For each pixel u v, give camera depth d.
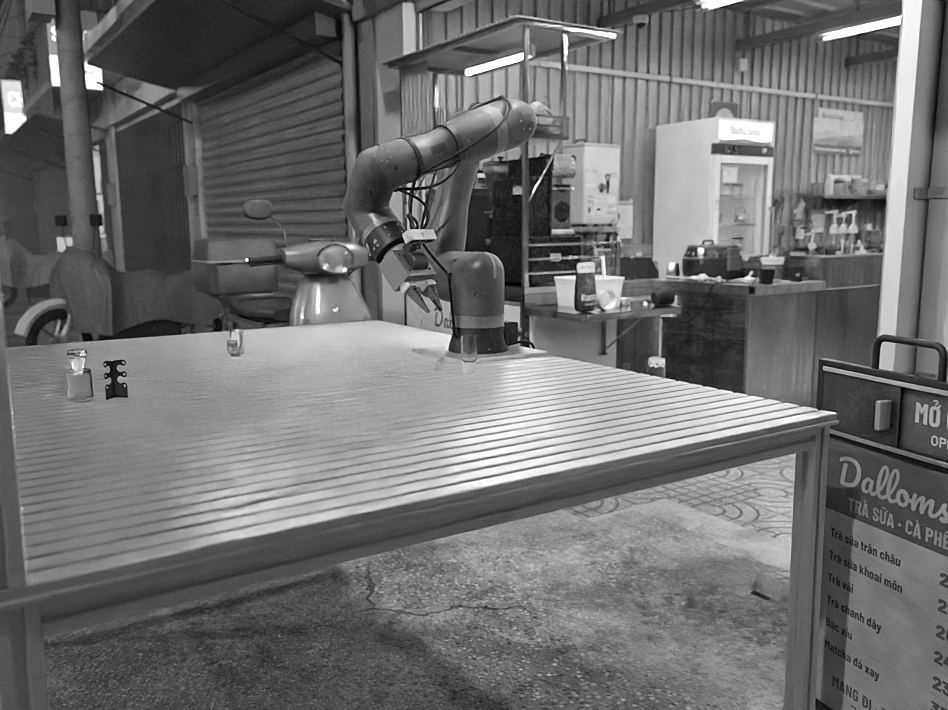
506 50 4.207
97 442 1.301
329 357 2.119
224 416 1.469
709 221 6.095
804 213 7.915
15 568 0.775
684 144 6.225
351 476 1.111
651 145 6.728
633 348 5.915
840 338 4.879
